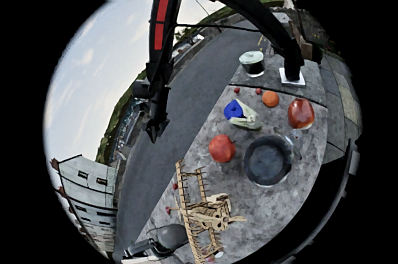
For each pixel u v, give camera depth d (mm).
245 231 127
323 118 110
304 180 108
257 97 270
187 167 320
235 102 276
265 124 225
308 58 173
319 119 120
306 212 106
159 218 283
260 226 116
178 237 143
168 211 263
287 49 107
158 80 193
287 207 105
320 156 97
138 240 266
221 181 231
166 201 306
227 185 218
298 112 137
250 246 89
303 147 138
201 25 100
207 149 303
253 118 205
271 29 82
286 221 85
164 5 52
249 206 162
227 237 137
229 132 281
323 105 117
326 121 101
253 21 89
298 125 142
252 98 280
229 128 287
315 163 102
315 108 133
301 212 136
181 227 187
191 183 282
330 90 405
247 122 216
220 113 334
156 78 203
